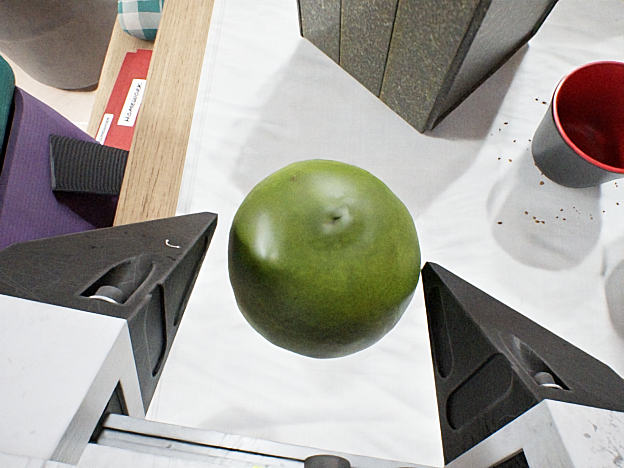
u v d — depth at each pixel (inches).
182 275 3.41
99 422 2.22
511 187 11.07
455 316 3.88
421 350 9.99
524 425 2.61
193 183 11.77
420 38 8.71
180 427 2.37
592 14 12.57
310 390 9.90
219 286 10.82
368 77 11.55
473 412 3.27
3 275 2.38
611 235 10.49
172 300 3.23
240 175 11.74
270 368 10.11
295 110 12.25
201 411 9.92
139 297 2.53
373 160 11.59
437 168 11.38
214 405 9.94
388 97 11.49
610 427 2.43
